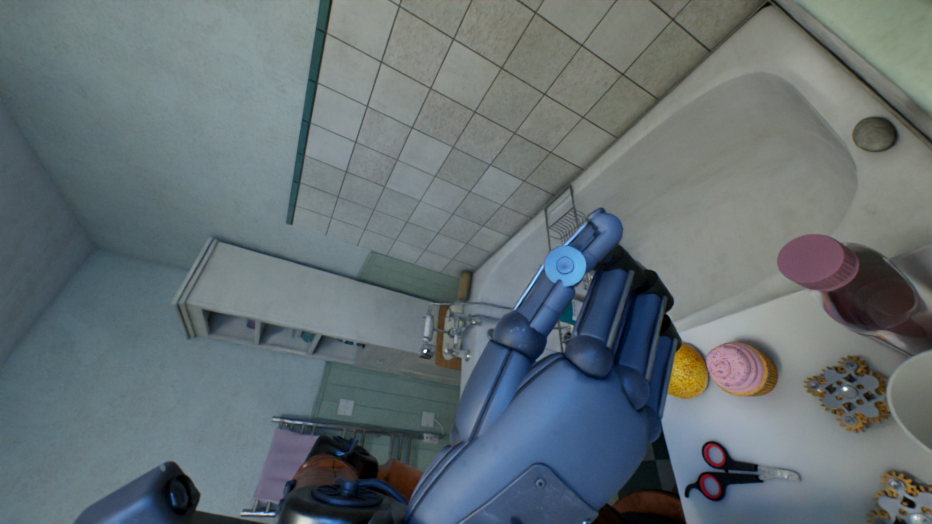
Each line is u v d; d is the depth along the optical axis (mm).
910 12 160
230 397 1808
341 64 975
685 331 508
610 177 1173
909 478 298
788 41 733
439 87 1016
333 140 1189
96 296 1745
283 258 1842
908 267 334
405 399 2220
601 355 103
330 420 1963
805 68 688
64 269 1666
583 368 104
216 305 1546
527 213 1446
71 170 1382
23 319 1520
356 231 1602
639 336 119
